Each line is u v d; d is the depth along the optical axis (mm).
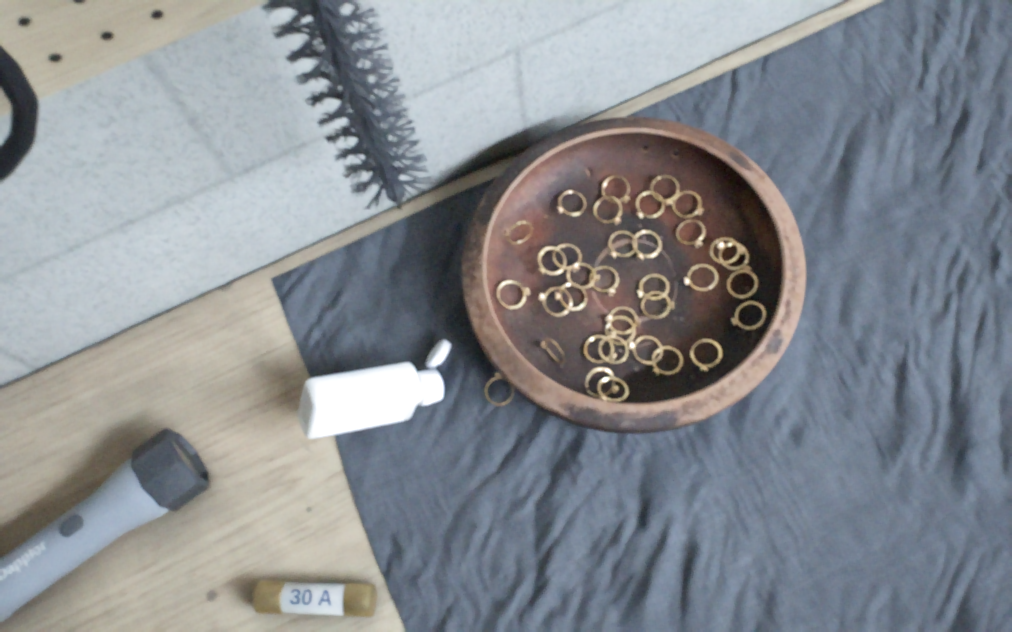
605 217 675
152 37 446
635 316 643
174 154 552
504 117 676
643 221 672
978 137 689
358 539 619
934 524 592
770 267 640
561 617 590
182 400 665
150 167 553
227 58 505
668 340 637
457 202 704
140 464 602
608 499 614
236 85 526
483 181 711
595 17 621
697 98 721
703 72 731
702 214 667
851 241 668
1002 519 591
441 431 640
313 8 367
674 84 729
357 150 434
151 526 634
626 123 657
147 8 430
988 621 570
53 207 545
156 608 614
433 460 633
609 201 676
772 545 595
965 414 616
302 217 671
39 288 606
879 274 656
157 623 610
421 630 594
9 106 444
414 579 605
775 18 726
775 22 731
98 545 607
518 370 597
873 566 586
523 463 627
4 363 662
